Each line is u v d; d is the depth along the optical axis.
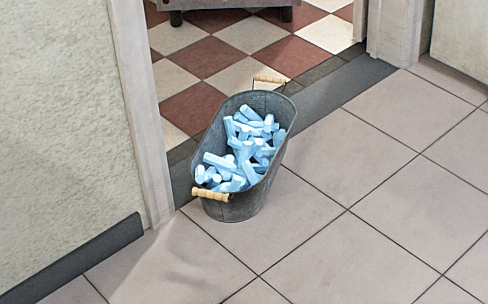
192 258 1.594
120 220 1.597
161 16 2.492
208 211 1.680
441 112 1.959
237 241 1.627
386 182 1.749
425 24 2.132
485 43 1.889
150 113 1.480
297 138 1.906
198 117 2.006
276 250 1.597
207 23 2.429
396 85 2.074
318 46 2.268
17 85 1.232
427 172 1.767
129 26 1.331
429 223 1.628
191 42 2.334
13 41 1.182
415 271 1.519
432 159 1.805
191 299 1.502
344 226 1.642
